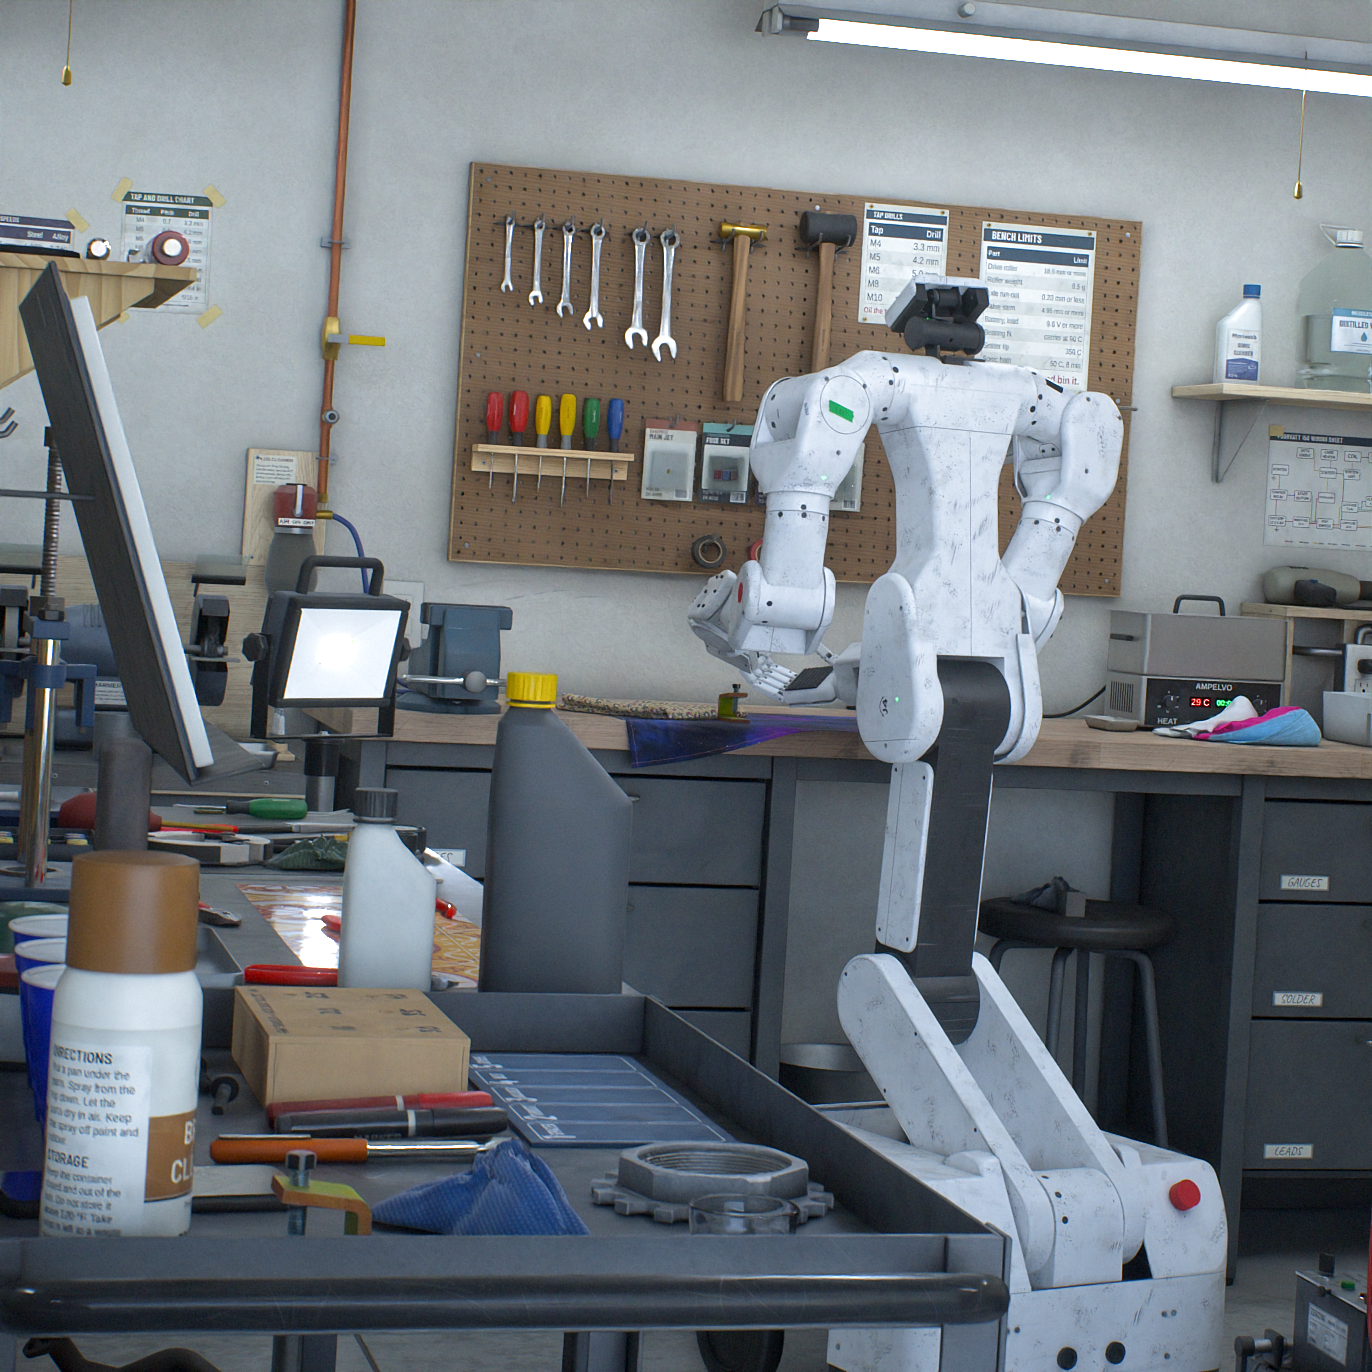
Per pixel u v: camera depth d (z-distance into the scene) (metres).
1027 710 4.488
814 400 4.347
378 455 5.480
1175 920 5.629
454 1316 1.340
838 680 4.940
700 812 5.058
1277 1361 4.011
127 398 5.364
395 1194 1.698
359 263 5.465
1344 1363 3.848
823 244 5.617
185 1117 1.438
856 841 5.722
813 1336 4.796
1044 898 5.355
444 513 5.512
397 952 2.276
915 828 4.468
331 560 3.827
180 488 5.391
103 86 5.345
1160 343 5.863
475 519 5.503
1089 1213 4.200
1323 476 5.953
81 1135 1.418
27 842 2.755
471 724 4.904
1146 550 5.862
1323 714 5.620
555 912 2.294
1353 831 5.363
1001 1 5.769
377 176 5.471
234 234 5.408
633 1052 2.200
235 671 5.399
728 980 5.075
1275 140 5.918
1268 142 5.914
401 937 2.277
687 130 5.616
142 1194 1.421
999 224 5.749
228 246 5.405
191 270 2.765
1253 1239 5.667
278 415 5.433
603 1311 1.357
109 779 1.524
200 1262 1.400
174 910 1.431
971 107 5.757
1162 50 5.259
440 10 5.495
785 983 5.691
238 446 5.415
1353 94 5.958
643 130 5.595
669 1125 1.924
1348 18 5.953
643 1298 1.362
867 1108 4.700
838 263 5.670
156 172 5.371
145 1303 1.306
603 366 5.558
